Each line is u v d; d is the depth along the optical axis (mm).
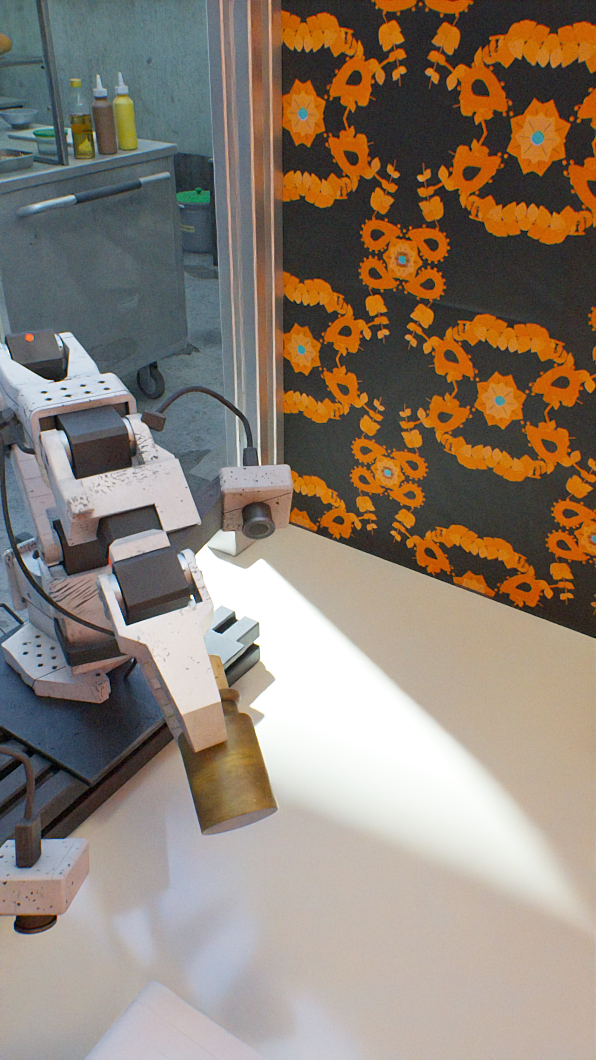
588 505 689
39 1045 465
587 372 642
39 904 344
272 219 721
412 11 600
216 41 649
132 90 5079
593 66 553
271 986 490
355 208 689
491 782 611
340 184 687
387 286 704
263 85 671
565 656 722
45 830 557
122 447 436
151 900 534
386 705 673
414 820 584
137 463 448
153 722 594
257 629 694
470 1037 469
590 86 559
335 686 691
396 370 734
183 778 613
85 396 449
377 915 526
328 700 678
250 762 374
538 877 549
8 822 533
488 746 639
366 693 684
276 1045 464
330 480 832
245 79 649
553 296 631
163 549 398
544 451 690
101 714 600
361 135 660
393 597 788
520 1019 477
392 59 622
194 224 4771
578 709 671
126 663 643
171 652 374
